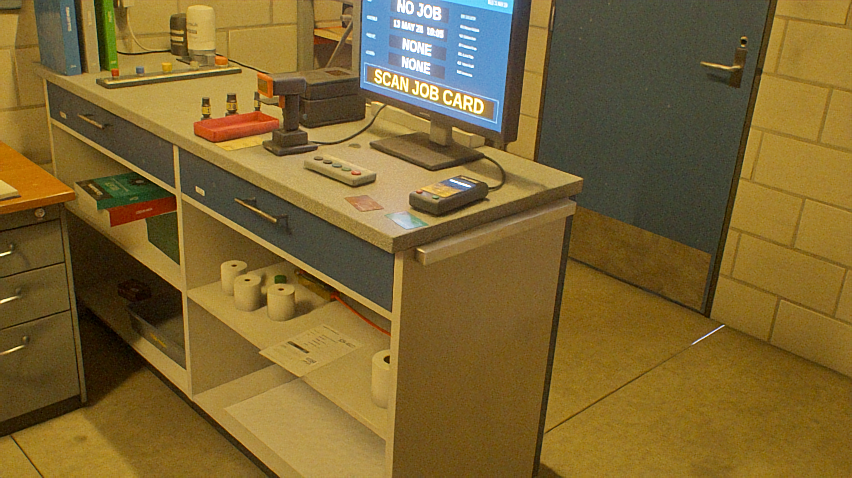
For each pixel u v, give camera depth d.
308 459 2.287
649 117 3.419
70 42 2.606
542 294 2.028
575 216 3.811
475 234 1.735
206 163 2.133
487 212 1.779
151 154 2.352
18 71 2.778
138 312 2.874
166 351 2.710
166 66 2.660
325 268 1.849
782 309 3.188
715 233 3.322
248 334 2.188
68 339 2.514
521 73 1.850
